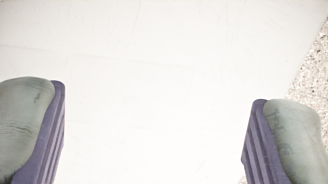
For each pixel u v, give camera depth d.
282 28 0.409
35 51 0.406
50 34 0.400
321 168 0.117
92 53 0.409
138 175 0.466
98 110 0.433
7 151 0.110
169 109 0.436
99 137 0.445
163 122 0.442
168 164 0.462
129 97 0.429
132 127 0.442
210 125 0.446
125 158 0.456
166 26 0.402
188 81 0.425
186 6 0.396
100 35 0.403
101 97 0.427
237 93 0.433
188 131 0.447
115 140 0.447
